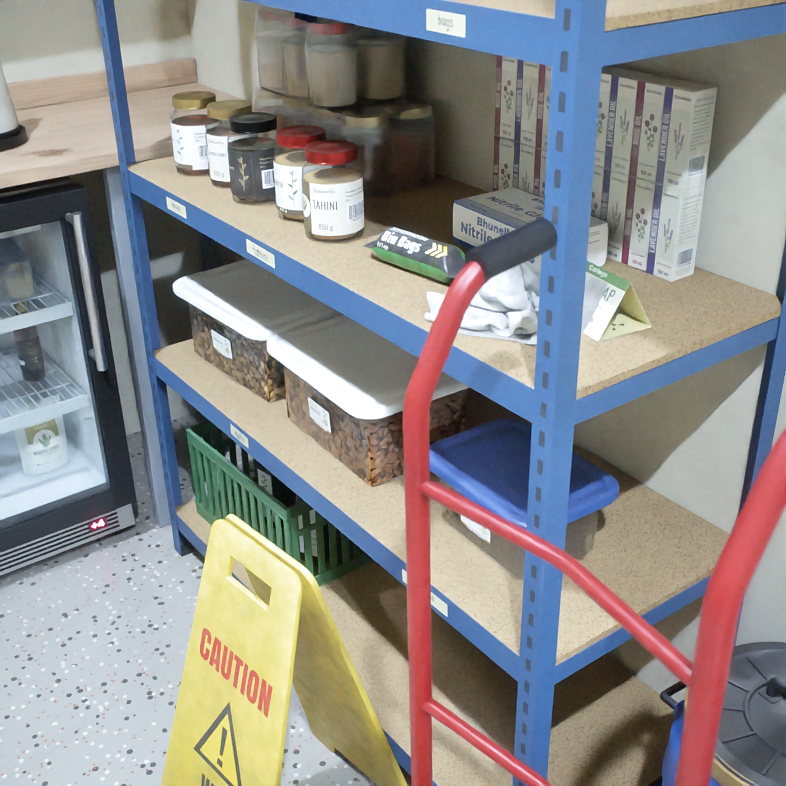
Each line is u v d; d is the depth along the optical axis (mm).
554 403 1148
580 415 1189
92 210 2604
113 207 2135
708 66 1386
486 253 936
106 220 2636
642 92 1386
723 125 1395
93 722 1967
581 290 1102
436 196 1801
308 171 1619
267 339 1888
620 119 1431
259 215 1727
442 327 941
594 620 1424
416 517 1015
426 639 1092
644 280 1451
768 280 1409
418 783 1195
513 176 1644
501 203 1554
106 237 2653
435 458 1566
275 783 1446
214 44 2496
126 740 1926
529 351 1259
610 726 1780
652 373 1243
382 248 1497
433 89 1871
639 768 1699
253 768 1480
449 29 1109
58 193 2032
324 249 1580
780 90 1311
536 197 1578
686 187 1383
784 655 1426
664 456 1670
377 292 1428
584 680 1877
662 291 1415
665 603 1476
